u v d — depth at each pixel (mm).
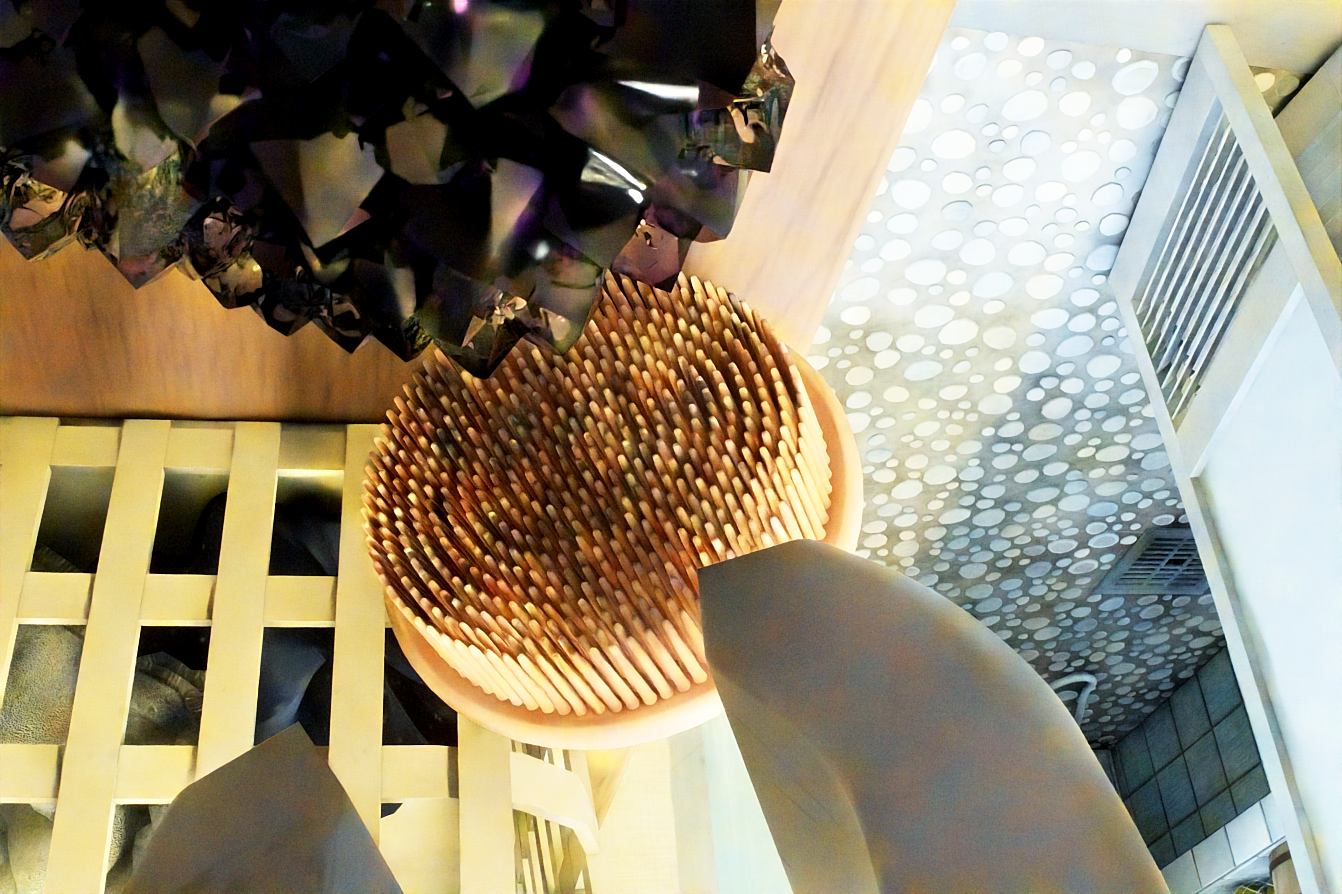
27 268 246
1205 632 2367
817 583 138
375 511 240
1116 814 92
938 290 1550
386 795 239
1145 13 1245
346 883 120
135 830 286
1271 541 1210
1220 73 1229
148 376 274
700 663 225
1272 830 2059
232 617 256
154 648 295
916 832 96
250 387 280
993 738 103
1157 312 1487
